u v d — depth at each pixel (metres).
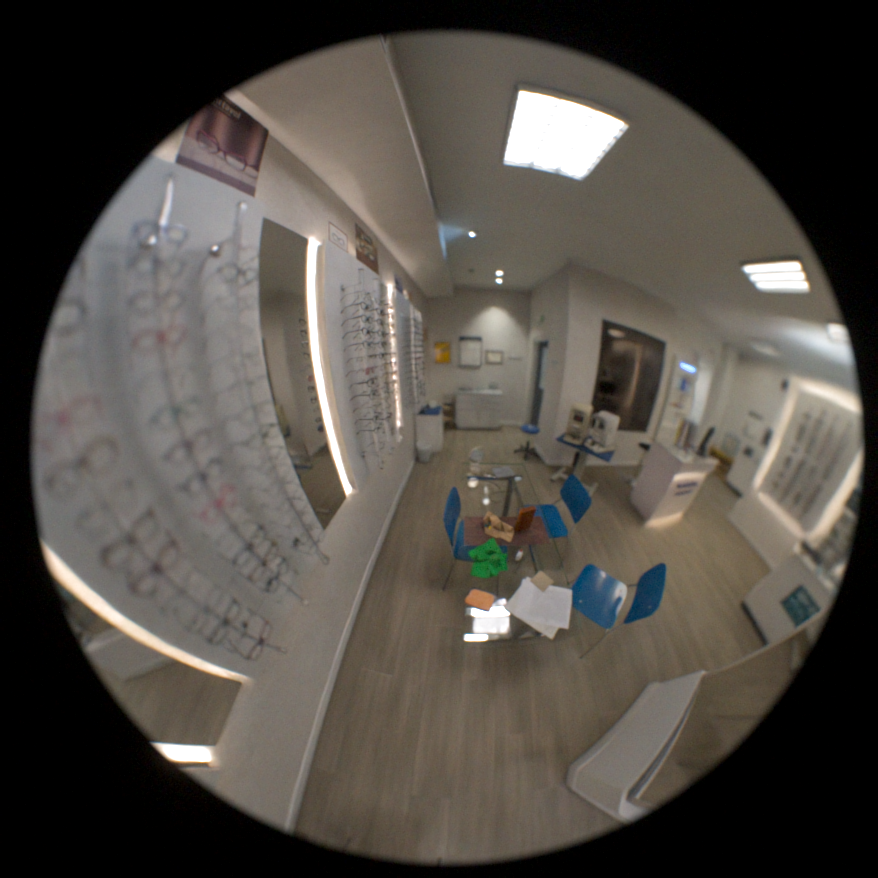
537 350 3.690
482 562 0.975
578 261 1.672
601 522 1.954
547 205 0.837
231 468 0.411
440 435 3.498
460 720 0.527
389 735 0.404
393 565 1.666
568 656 0.817
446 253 1.942
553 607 0.696
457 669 0.863
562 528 1.465
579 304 1.994
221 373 0.345
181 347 0.194
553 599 0.734
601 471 2.916
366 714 0.511
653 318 1.791
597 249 1.267
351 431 1.216
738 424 1.667
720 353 1.697
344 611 1.067
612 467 3.001
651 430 2.658
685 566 1.053
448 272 2.383
